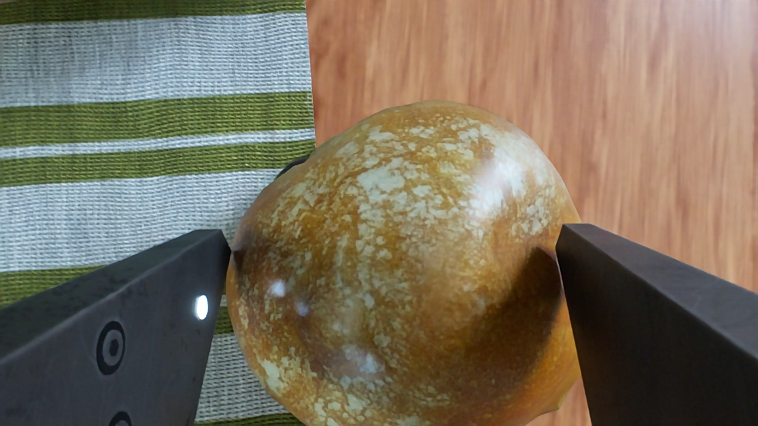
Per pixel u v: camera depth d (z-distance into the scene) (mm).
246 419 175
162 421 105
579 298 122
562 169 191
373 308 121
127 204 176
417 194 124
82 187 175
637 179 193
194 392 120
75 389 78
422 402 126
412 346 120
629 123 194
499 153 133
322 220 127
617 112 194
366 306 121
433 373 122
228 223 178
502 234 129
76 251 173
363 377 124
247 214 147
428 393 124
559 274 137
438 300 119
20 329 74
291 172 148
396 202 124
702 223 194
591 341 114
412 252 120
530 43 193
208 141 179
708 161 195
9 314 80
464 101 189
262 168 180
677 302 77
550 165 148
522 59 192
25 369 68
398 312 120
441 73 189
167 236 176
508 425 137
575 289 125
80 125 176
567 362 137
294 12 184
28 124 175
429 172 127
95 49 178
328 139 175
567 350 137
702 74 197
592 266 113
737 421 63
